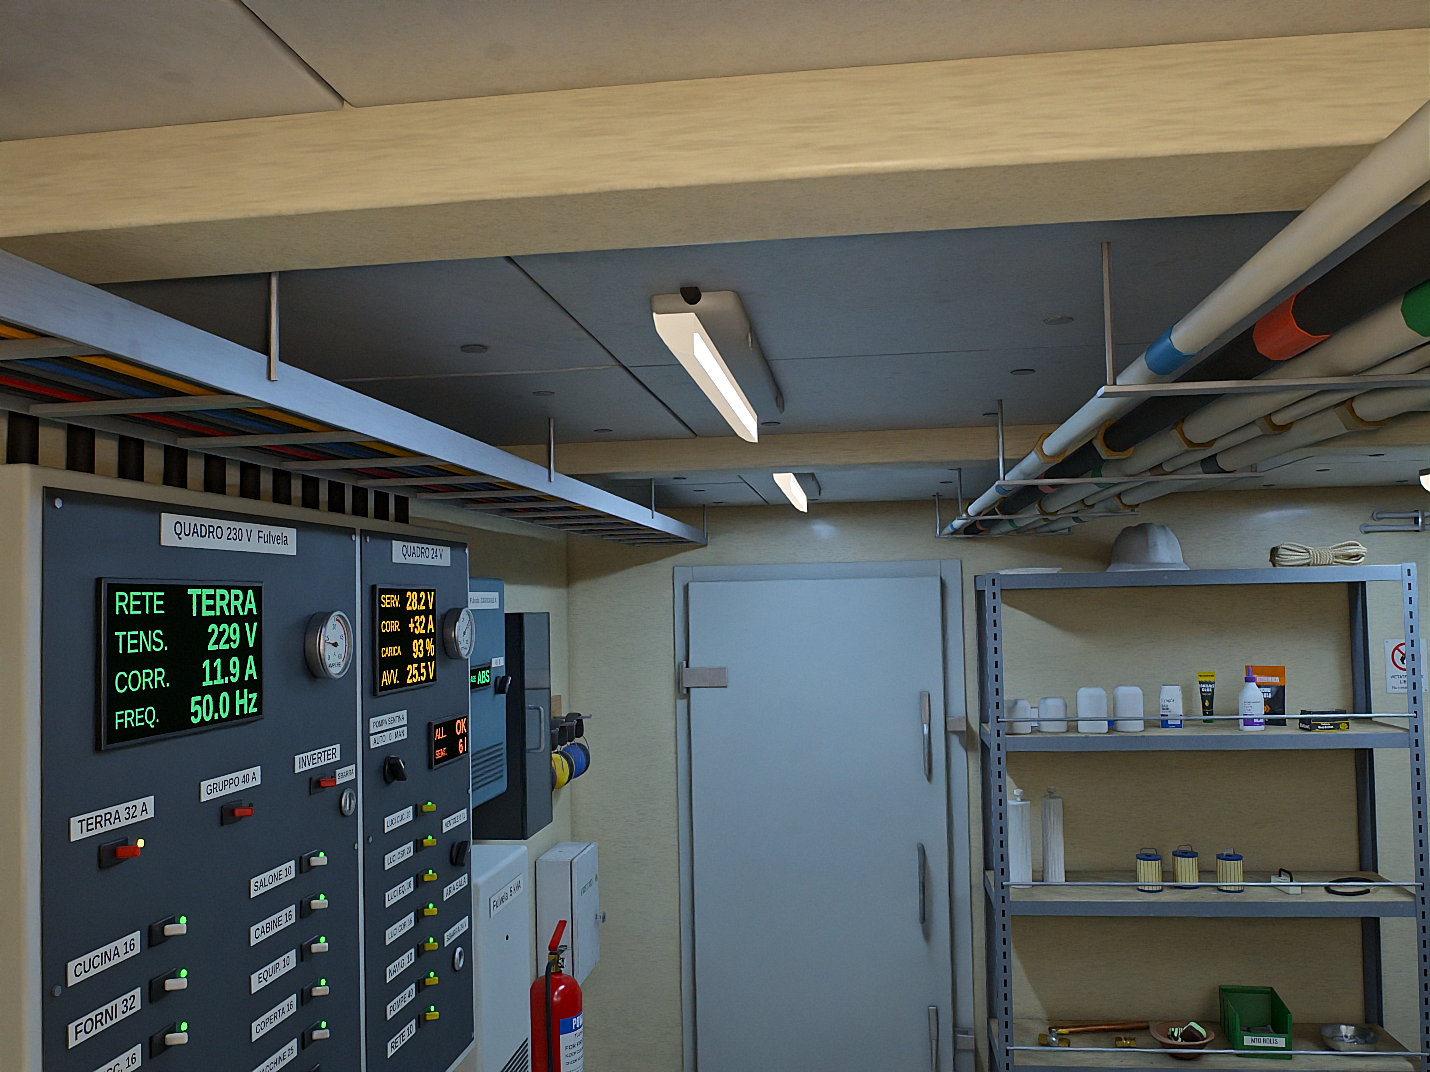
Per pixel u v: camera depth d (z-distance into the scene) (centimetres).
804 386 162.8
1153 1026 324.1
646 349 136.5
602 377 152.7
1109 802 349.3
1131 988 345.8
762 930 356.1
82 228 71.4
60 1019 106.3
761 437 211.1
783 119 65.5
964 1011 350.7
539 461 216.4
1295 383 94.1
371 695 176.8
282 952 147.5
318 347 132.2
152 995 119.8
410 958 187.8
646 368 147.9
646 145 66.5
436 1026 198.5
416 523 249.3
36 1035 103.5
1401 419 196.7
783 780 357.4
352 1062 166.1
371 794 175.7
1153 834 347.1
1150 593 350.6
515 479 166.2
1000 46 62.4
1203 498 349.9
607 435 206.0
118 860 115.1
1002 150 63.8
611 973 366.6
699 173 66.1
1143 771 348.4
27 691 104.2
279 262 79.4
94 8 56.0
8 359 82.1
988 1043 346.9
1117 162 64.1
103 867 112.7
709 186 66.7
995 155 63.9
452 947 207.3
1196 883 310.3
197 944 128.8
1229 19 59.7
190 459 165.5
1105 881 334.5
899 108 64.7
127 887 116.9
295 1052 149.4
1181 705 327.1
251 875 140.7
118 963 115.0
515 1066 244.5
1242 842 343.7
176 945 124.9
